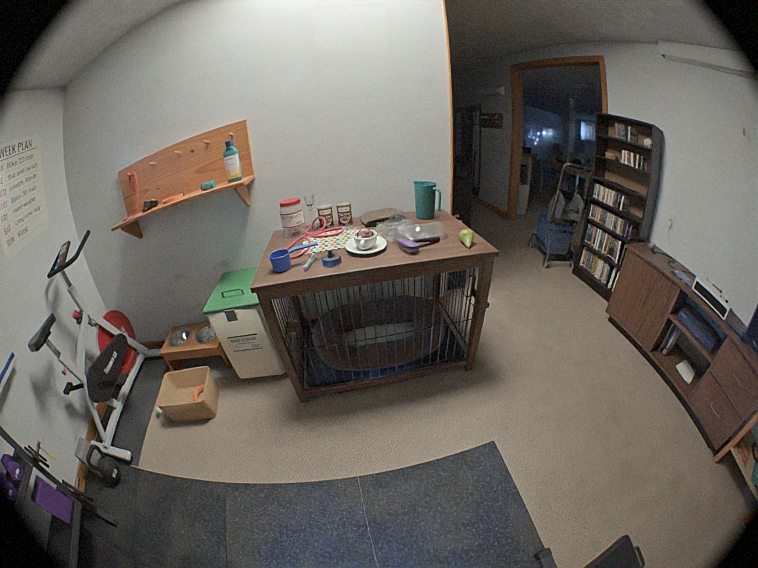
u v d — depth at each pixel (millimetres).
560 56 1539
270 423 1170
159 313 1453
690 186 844
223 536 631
